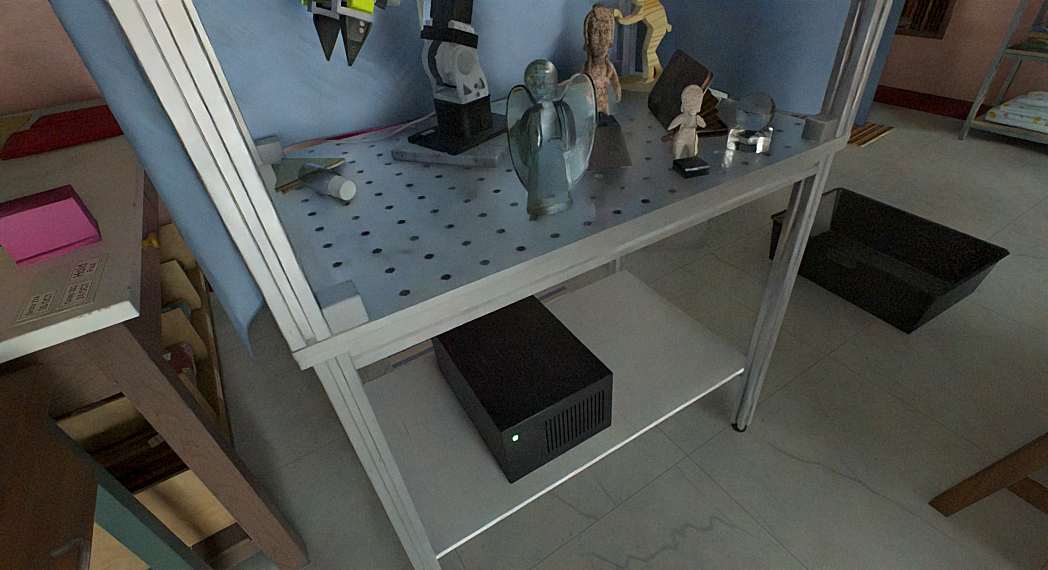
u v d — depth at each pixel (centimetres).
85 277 69.3
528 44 111.6
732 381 147.6
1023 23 259.7
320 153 92.9
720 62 103.8
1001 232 200.2
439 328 58.7
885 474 121.1
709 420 137.1
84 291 66.5
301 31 88.4
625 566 108.1
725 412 138.9
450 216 69.5
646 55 105.1
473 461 105.7
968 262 169.8
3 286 69.2
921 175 243.8
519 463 98.5
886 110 317.8
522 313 117.0
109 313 64.0
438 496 99.8
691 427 135.7
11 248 72.3
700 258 199.7
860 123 85.4
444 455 107.4
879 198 228.6
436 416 116.1
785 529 112.2
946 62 292.8
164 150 42.9
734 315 171.0
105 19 38.2
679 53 92.9
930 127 290.9
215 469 87.4
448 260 60.5
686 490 121.2
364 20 63.0
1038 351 149.0
